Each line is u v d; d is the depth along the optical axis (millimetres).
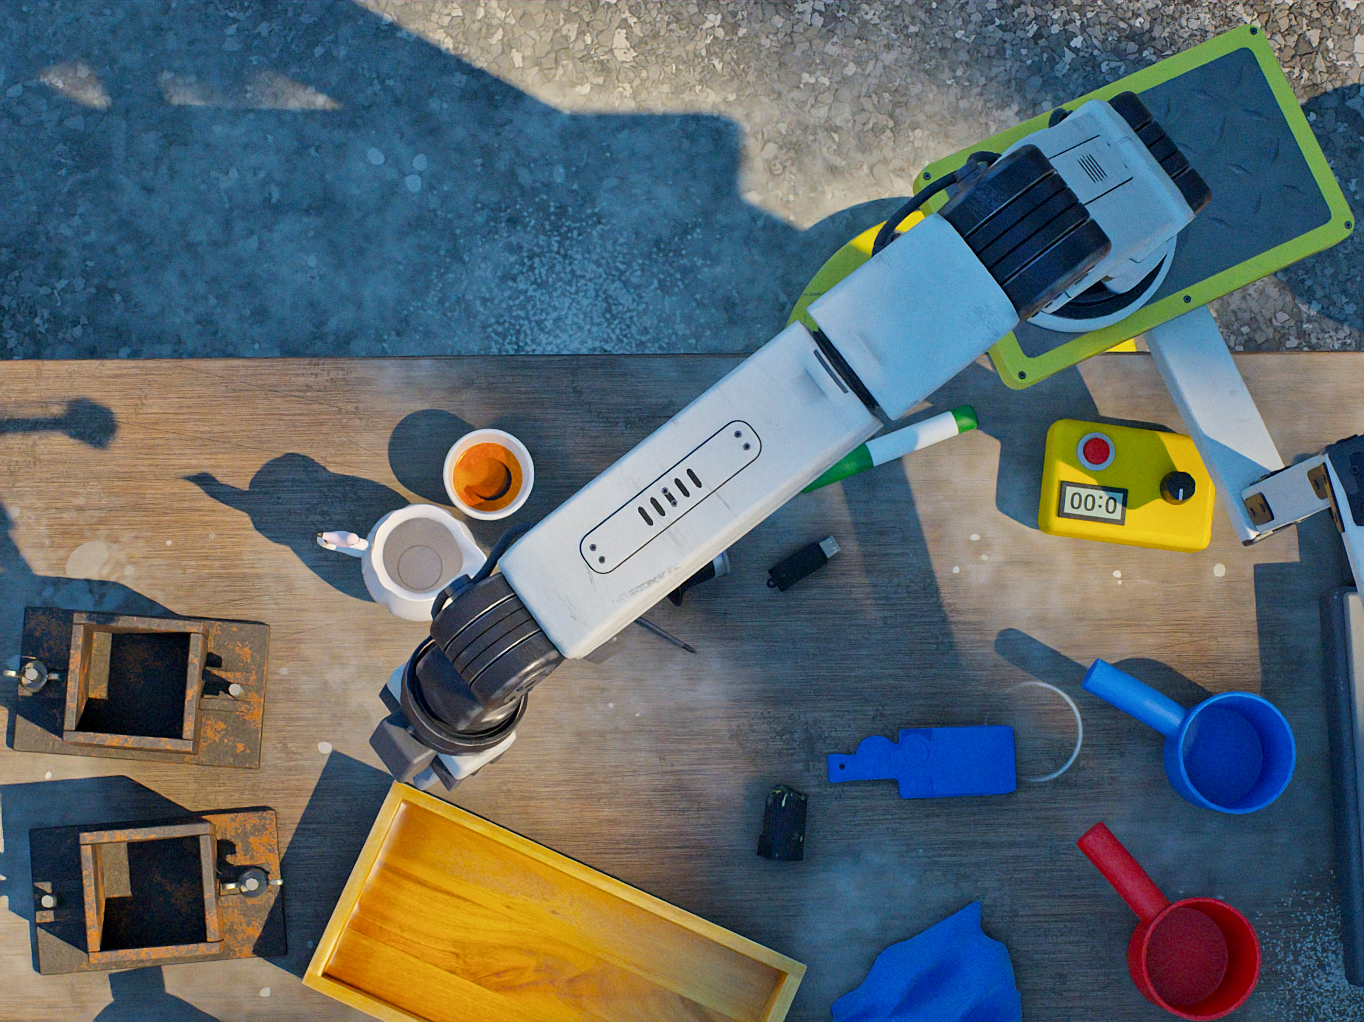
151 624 2079
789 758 2183
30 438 2164
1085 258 1604
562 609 1629
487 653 1629
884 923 2176
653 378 2206
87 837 2060
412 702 1701
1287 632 2224
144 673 2144
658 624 2186
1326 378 2247
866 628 2198
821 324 1601
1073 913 2188
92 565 2157
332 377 2186
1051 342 2068
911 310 1606
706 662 2186
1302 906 2202
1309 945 2200
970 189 1605
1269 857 2204
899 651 2199
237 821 2138
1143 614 2216
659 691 2181
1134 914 2192
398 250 3069
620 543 1621
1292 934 2200
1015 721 2200
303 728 2157
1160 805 2202
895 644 2199
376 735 1741
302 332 3052
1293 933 2200
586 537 1625
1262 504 2043
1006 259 1604
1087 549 2218
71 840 2127
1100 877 2193
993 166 1608
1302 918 2201
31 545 2155
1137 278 2006
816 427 1604
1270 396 2242
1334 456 1883
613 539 1622
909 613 2202
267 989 2135
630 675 2181
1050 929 2185
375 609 2171
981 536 2213
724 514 1612
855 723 2190
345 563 2173
